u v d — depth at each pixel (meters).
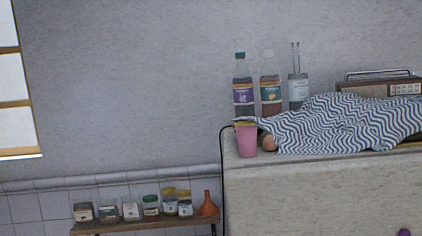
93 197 2.071
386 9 1.917
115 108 1.986
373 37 1.943
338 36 1.938
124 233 2.115
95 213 2.089
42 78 1.948
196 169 2.029
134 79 1.959
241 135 1.432
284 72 1.968
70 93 1.966
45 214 2.084
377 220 1.370
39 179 2.035
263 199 1.345
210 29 1.918
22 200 2.065
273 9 1.906
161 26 1.910
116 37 1.916
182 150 2.037
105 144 2.022
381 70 1.761
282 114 1.672
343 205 1.356
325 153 1.424
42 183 2.026
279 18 1.915
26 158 2.028
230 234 1.375
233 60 1.951
